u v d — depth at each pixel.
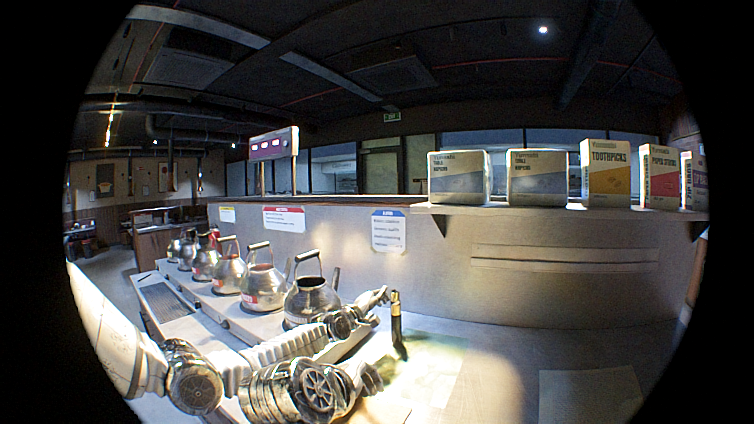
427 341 0.691
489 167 0.652
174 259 1.138
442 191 0.641
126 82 1.872
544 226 0.661
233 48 2.199
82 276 0.115
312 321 0.502
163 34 1.414
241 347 0.613
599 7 0.919
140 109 2.303
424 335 0.725
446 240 0.804
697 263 1.141
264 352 0.339
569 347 0.541
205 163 7.784
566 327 0.635
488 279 0.750
